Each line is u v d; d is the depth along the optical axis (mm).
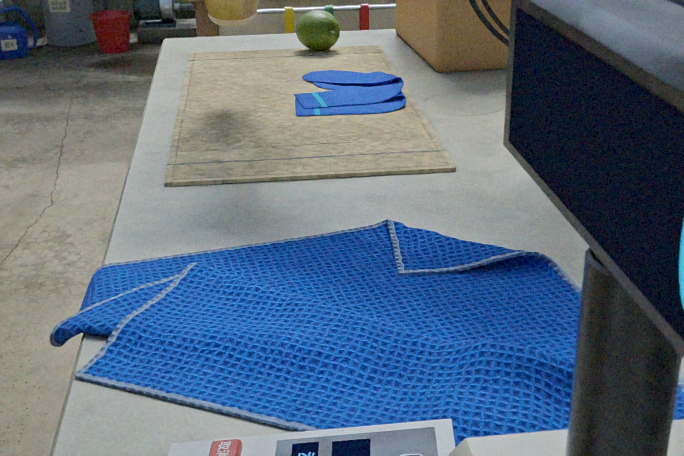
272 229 835
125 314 683
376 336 631
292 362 616
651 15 176
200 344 636
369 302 702
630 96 161
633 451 198
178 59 1428
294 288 724
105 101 4291
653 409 194
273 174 951
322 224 843
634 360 189
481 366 585
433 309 690
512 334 655
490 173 954
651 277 157
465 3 1293
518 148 229
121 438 558
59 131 3890
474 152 1014
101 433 562
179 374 615
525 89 220
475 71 1330
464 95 1218
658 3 187
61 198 3201
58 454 545
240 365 619
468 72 1325
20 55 5100
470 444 271
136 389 600
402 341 627
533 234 815
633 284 166
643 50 160
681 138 143
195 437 557
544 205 874
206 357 627
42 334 2357
